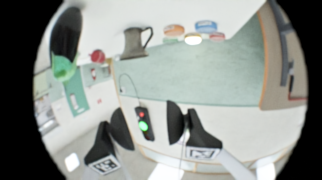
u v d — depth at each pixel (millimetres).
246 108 521
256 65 406
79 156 917
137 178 1021
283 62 129
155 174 1173
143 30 271
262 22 136
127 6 119
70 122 1436
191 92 682
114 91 3643
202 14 187
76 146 1191
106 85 3211
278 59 152
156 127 973
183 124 60
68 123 1335
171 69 691
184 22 257
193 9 165
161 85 771
